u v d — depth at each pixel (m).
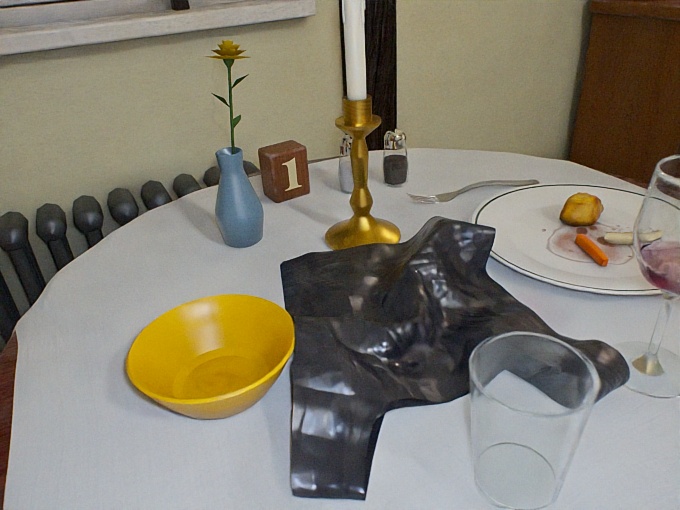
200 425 0.430
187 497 0.374
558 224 0.668
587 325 0.507
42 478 0.393
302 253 0.657
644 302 0.531
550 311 0.528
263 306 0.485
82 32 0.871
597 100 1.396
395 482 0.374
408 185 0.813
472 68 1.284
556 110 1.465
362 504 0.362
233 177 0.637
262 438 0.415
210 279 0.619
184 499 0.373
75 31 0.866
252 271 0.628
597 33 1.344
